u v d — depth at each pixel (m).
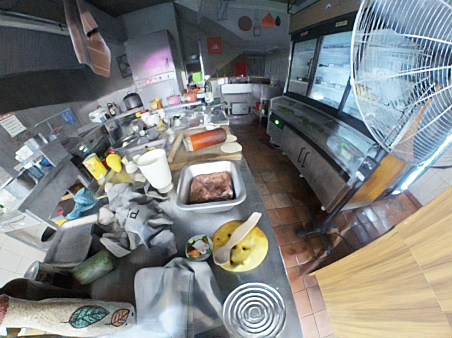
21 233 0.712
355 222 1.199
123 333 0.177
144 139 0.723
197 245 0.264
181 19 1.378
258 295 0.156
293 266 1.011
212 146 0.515
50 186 0.588
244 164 0.466
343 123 0.927
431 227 0.169
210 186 0.368
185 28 1.542
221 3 0.973
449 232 0.126
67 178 0.737
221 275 0.253
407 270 0.281
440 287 0.130
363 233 1.108
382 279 0.386
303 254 1.060
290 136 1.584
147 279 0.231
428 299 0.188
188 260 0.254
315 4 0.482
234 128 2.761
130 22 0.949
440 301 0.122
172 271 0.219
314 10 0.531
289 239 1.158
